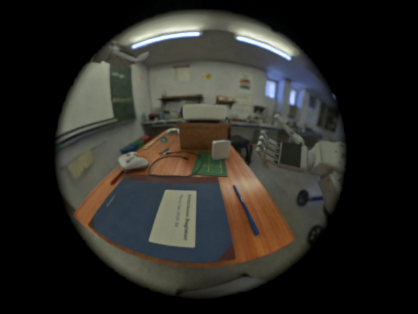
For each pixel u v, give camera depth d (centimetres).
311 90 150.4
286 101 204.2
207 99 218.4
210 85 200.4
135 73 130.0
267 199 19.9
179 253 9.5
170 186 23.2
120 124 123.4
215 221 14.8
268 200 19.5
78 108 40.5
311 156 13.2
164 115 198.8
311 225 42.3
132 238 10.2
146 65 156.8
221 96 200.1
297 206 71.0
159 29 55.6
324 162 9.1
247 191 23.3
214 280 28.8
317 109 193.2
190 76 188.5
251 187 24.5
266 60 120.4
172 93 208.7
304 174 120.5
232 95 211.5
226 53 130.8
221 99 203.7
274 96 230.5
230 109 230.3
